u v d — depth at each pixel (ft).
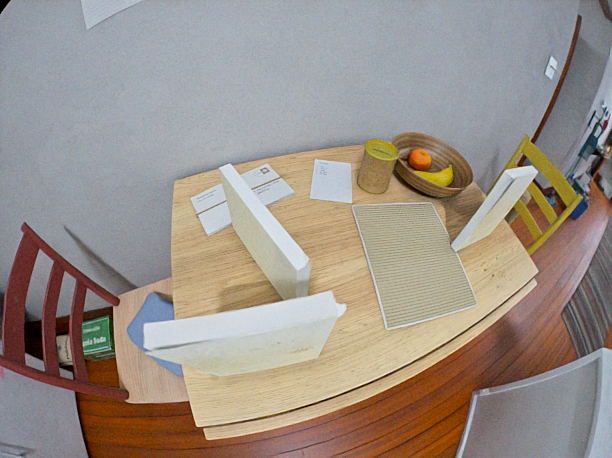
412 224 1.630
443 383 3.029
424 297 1.312
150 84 1.147
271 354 0.763
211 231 1.491
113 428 2.089
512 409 1.841
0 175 0.720
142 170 1.622
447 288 1.346
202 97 1.397
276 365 1.012
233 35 1.121
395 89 1.816
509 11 1.083
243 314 0.542
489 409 2.291
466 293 1.331
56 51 0.527
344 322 1.228
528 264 1.492
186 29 0.963
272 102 1.630
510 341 3.356
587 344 2.943
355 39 1.366
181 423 2.474
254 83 1.459
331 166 1.948
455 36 1.410
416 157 1.886
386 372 1.074
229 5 0.937
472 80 1.858
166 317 1.885
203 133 1.623
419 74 1.725
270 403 0.963
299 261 0.861
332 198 1.734
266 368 1.033
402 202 1.764
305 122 1.866
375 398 2.947
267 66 1.385
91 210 1.624
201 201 1.638
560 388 1.244
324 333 0.684
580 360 1.119
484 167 3.278
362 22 1.255
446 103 2.064
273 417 0.986
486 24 1.273
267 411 0.938
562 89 3.457
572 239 5.117
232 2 0.926
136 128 1.338
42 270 1.718
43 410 1.147
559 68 1.703
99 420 2.080
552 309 3.684
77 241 1.766
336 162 1.984
